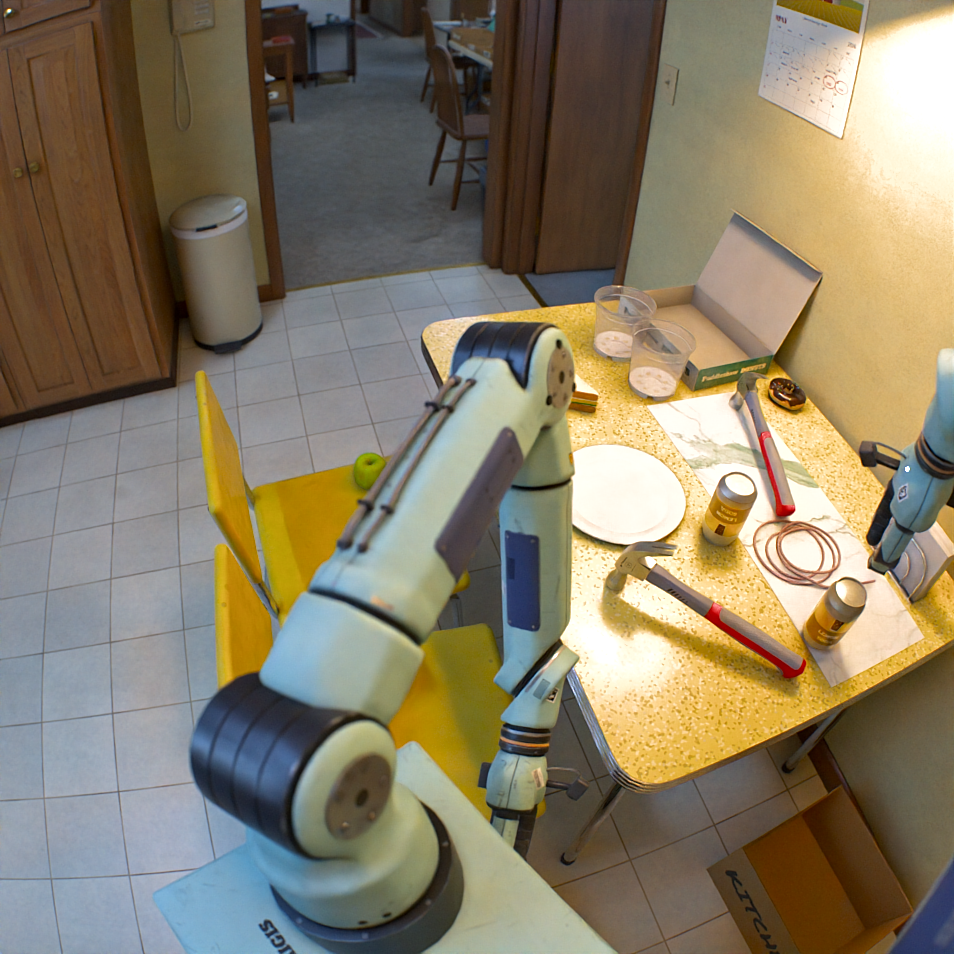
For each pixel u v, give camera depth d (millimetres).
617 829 1430
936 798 1085
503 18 2283
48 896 1174
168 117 2174
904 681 1199
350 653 448
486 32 4270
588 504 1127
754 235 1401
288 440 2297
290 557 1378
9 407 2166
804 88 1111
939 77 781
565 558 727
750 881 1164
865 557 1064
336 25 5470
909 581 998
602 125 2626
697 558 1060
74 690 1591
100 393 2382
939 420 508
